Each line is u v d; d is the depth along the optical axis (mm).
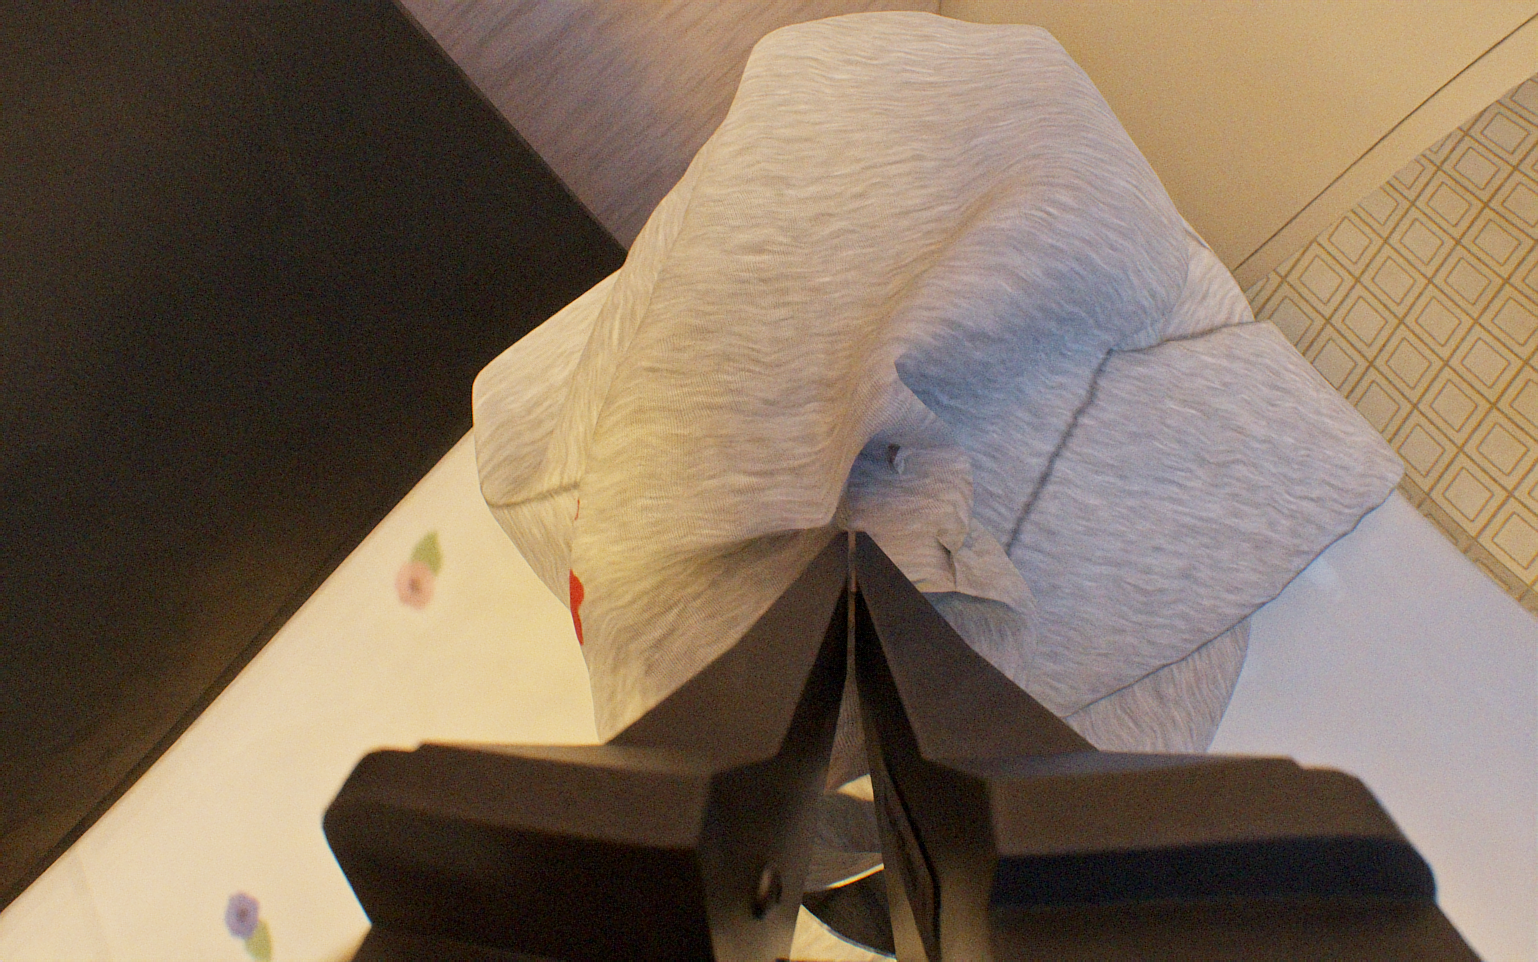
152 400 217
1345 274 837
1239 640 125
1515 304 786
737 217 150
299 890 158
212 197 189
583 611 128
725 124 162
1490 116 847
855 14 186
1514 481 739
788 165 155
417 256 272
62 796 326
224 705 174
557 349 179
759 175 154
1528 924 117
